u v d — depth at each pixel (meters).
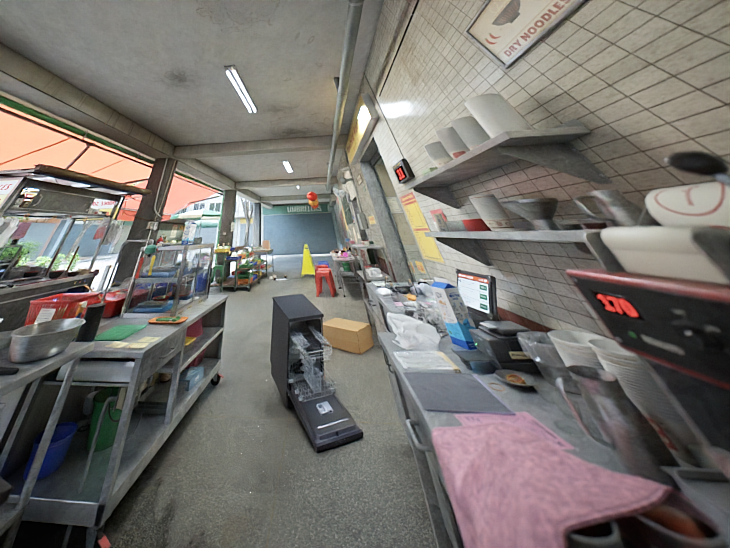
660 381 0.340
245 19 2.145
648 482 0.353
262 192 10.934
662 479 0.444
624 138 0.622
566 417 0.610
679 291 0.298
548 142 0.758
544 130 0.710
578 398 0.675
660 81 0.545
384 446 1.389
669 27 0.520
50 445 1.153
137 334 1.514
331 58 2.661
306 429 1.477
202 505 1.115
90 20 2.106
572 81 0.719
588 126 0.696
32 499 1.018
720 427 0.310
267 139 4.866
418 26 1.529
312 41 2.416
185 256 2.074
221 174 7.395
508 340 0.850
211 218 9.549
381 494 1.137
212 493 1.166
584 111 0.700
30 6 1.964
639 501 0.331
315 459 1.323
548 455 0.401
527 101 0.872
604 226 0.633
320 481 1.205
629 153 0.616
